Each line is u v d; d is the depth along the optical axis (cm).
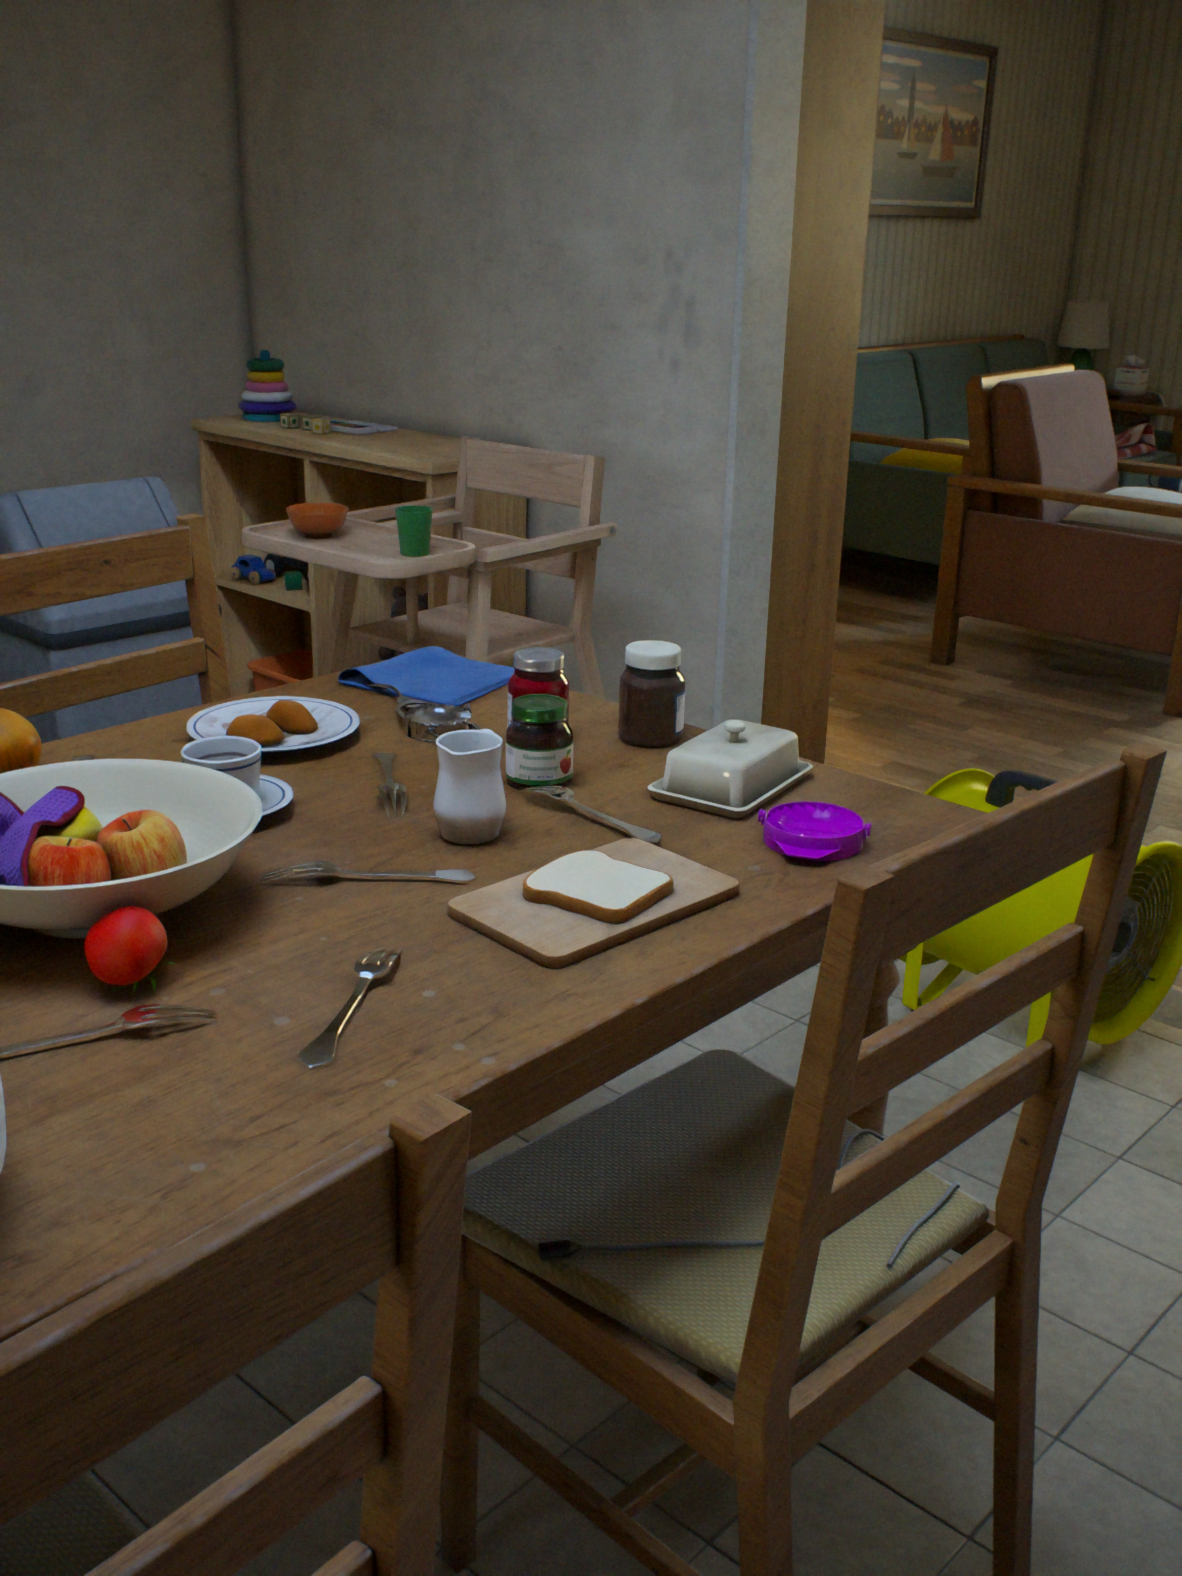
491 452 311.7
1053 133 687.7
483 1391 187.8
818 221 316.2
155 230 381.8
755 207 295.7
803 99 302.7
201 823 143.2
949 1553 166.6
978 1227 149.7
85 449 383.0
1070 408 485.4
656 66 300.9
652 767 175.0
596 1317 137.0
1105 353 730.3
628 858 147.3
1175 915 264.9
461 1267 148.9
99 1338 62.4
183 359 396.6
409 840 153.4
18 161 352.6
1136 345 719.5
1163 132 687.8
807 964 154.4
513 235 337.2
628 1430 182.3
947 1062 263.2
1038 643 524.1
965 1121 131.3
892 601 576.2
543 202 329.0
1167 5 673.5
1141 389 707.6
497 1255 144.8
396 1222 75.6
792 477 332.6
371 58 353.2
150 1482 173.3
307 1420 78.1
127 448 391.4
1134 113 694.2
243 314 406.3
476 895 138.6
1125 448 634.9
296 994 123.1
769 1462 123.0
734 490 313.7
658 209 309.1
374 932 133.9
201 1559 72.7
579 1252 140.7
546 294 334.9
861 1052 113.7
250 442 370.5
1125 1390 190.4
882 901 103.2
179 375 397.0
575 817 160.1
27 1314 87.2
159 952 121.7
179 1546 71.3
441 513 318.7
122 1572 69.3
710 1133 159.4
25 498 278.5
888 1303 204.6
